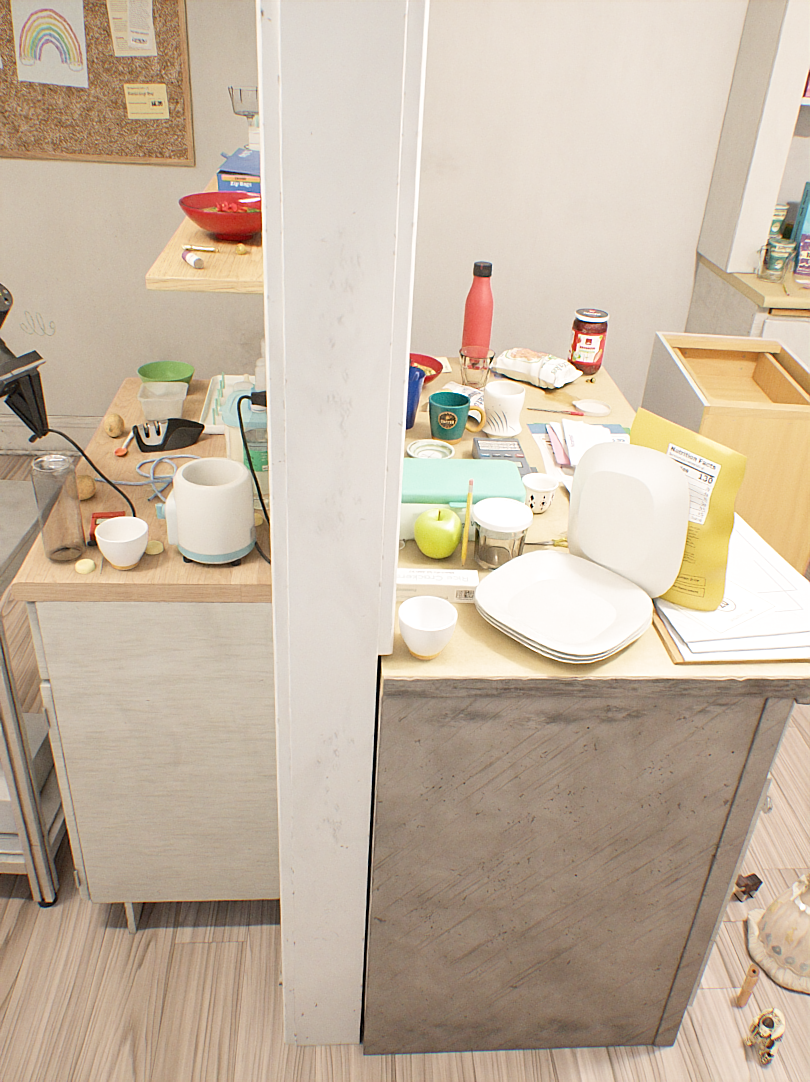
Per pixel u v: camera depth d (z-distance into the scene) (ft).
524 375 7.291
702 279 11.600
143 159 10.624
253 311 11.675
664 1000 5.546
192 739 5.400
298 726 4.324
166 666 5.112
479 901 4.955
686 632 4.402
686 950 5.284
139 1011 5.792
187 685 5.191
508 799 4.568
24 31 9.905
